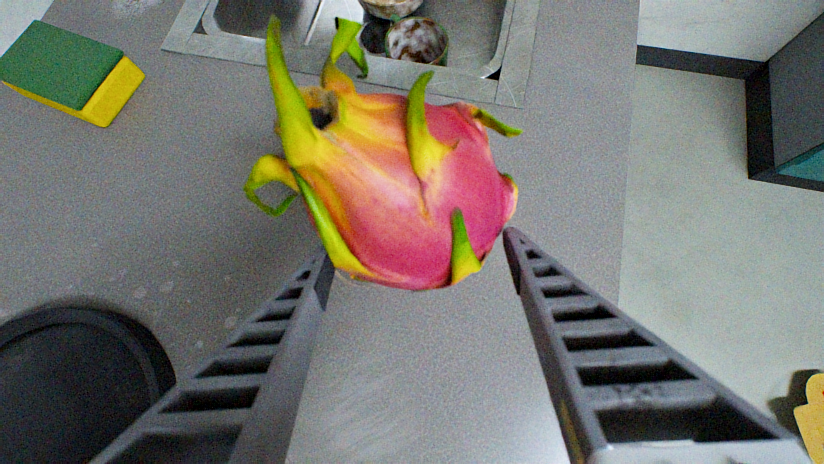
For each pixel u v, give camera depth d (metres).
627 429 0.083
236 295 0.294
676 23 1.228
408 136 0.099
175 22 0.381
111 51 0.331
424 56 0.528
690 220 1.214
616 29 0.355
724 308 1.126
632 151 1.299
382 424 0.261
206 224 0.314
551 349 0.091
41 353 0.272
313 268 0.133
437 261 0.117
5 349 0.275
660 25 1.247
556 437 0.253
